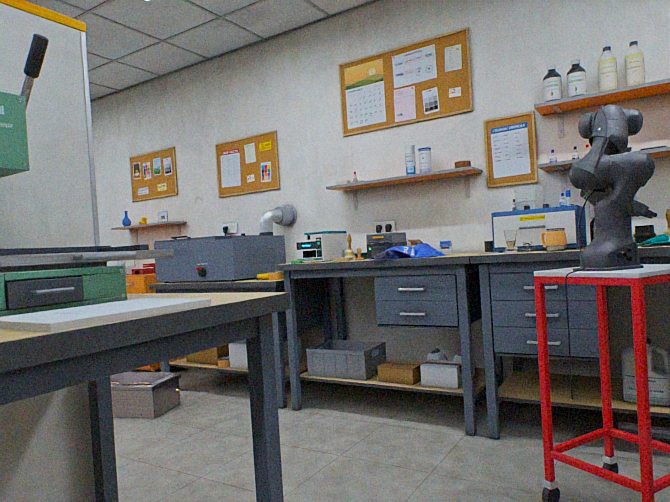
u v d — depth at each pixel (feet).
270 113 12.849
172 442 8.797
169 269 11.973
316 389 11.595
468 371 8.219
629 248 5.451
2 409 4.219
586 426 8.360
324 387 11.722
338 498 6.457
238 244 11.028
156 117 15.126
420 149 10.251
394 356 11.322
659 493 6.095
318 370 10.121
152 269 14.059
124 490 7.058
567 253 7.267
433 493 6.435
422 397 10.494
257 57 12.986
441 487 6.580
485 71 9.976
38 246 4.525
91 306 3.067
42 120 4.604
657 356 8.676
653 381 7.258
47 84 4.657
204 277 11.368
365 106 11.370
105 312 2.635
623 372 7.512
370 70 11.262
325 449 8.071
